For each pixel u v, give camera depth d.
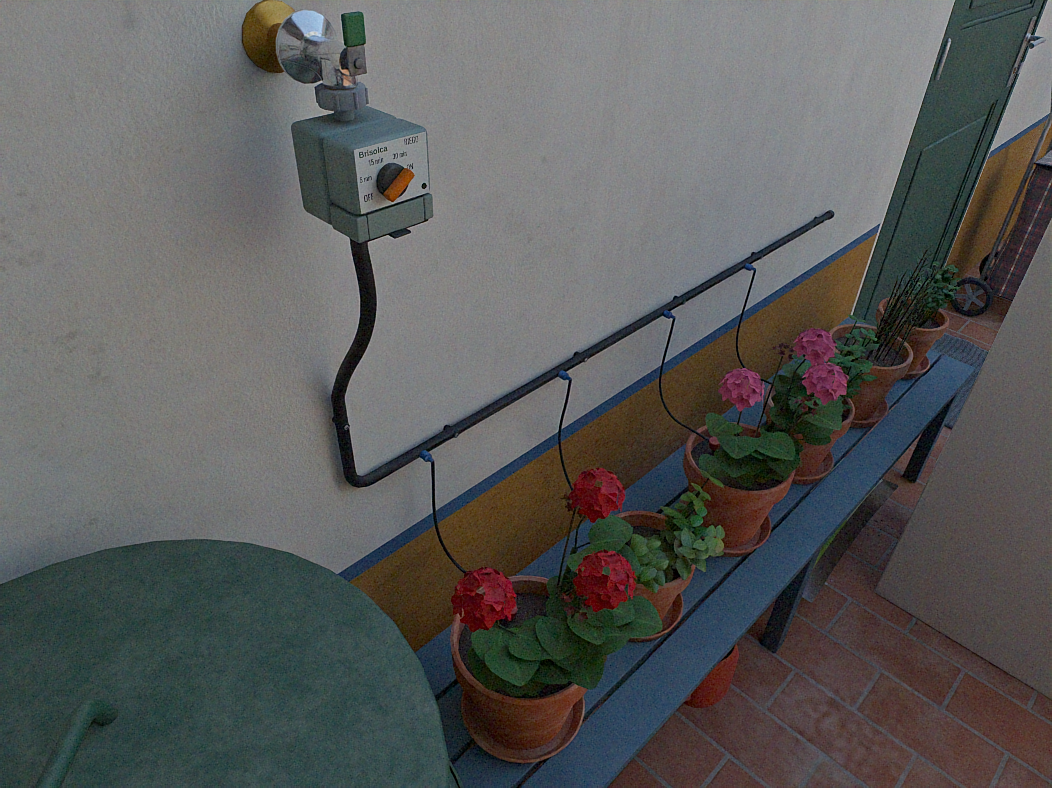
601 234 1.130
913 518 1.676
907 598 1.778
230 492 0.833
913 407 1.805
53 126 0.552
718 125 1.233
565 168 1.001
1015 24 2.205
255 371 0.785
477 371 1.060
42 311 0.605
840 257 1.967
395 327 0.905
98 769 0.480
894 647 1.718
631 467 1.592
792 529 1.468
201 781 0.478
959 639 1.721
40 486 0.669
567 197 1.031
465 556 1.261
